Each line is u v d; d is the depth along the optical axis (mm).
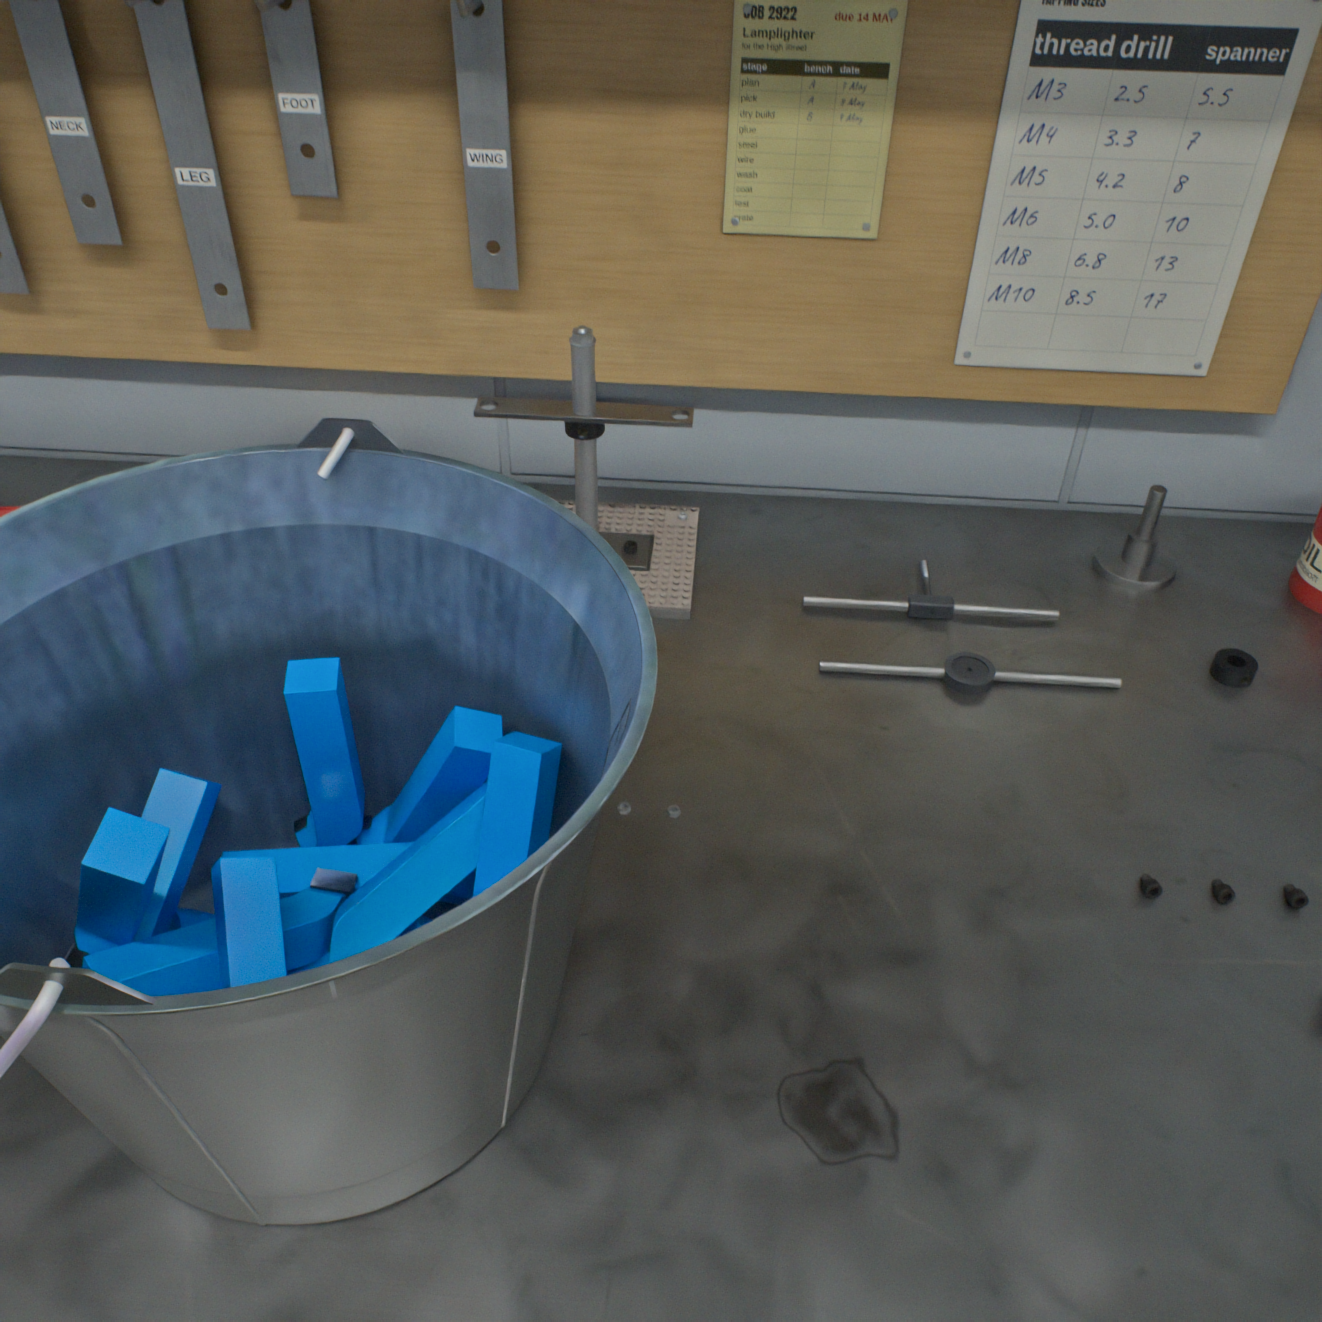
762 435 990
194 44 812
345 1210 554
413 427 1008
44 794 593
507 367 945
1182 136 802
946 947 681
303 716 617
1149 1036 641
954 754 794
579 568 563
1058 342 898
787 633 884
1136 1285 547
